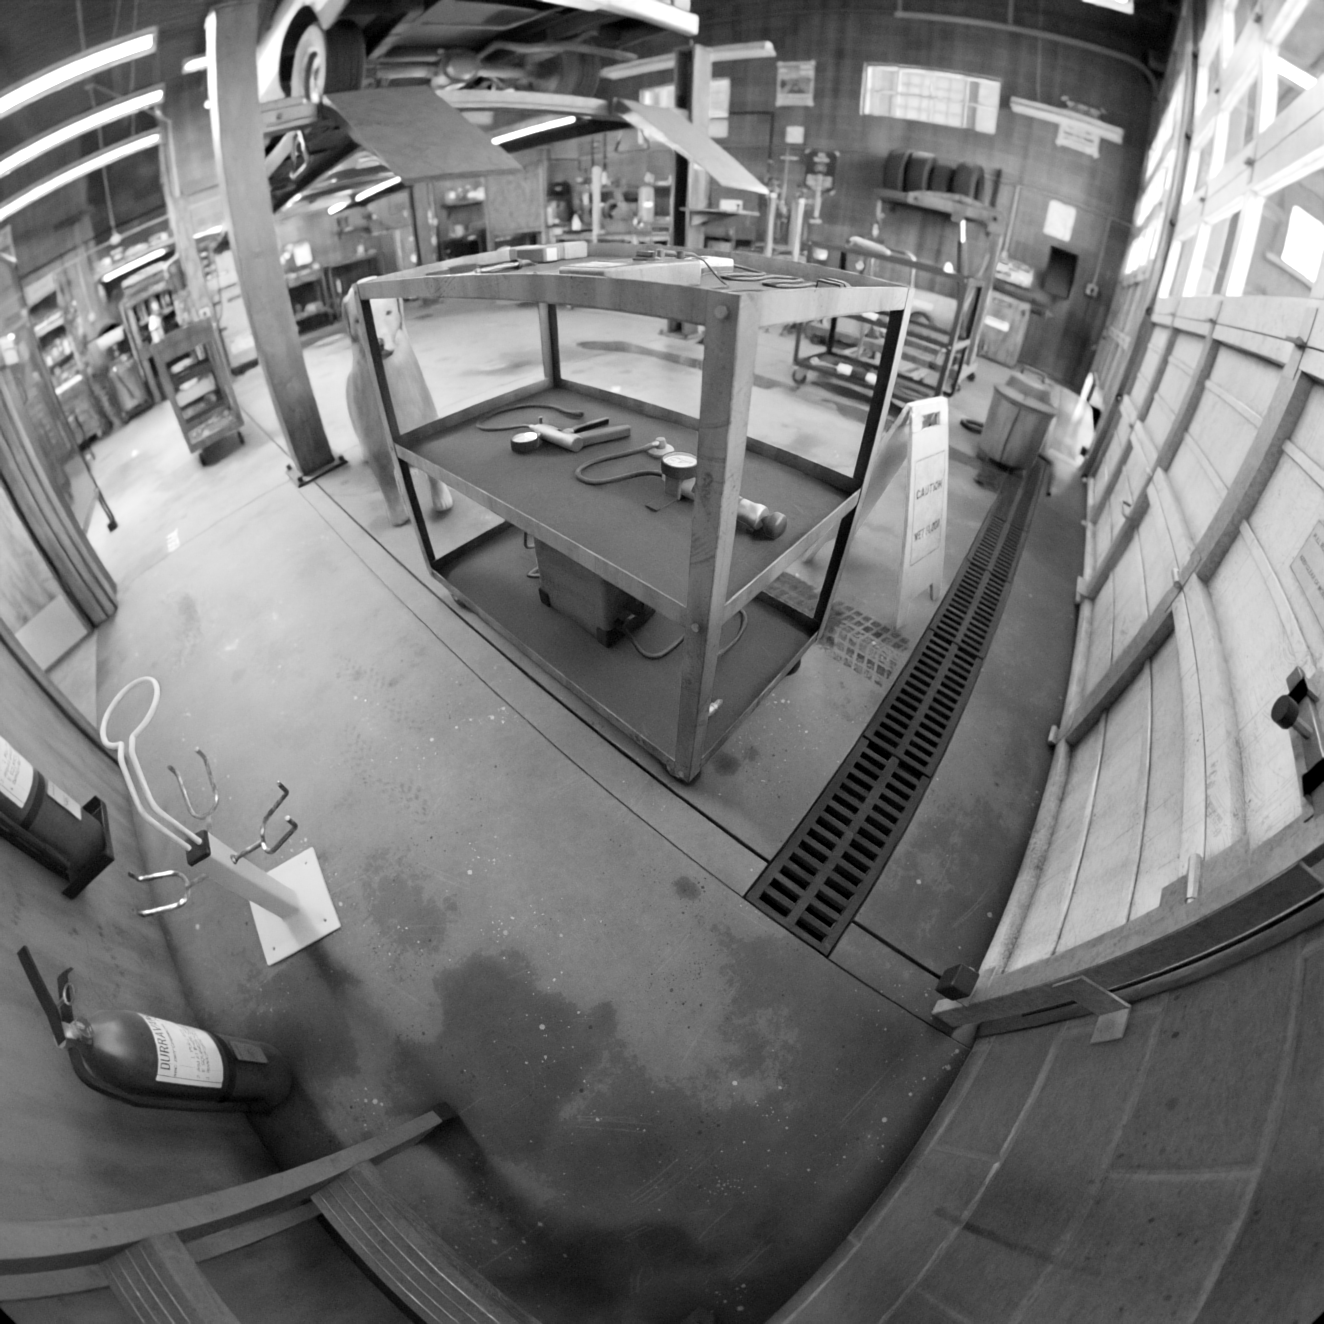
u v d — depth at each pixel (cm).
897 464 134.3
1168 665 69.4
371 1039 65.2
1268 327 39.6
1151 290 144.0
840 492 91.0
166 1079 30.5
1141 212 224.7
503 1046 68.1
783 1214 48.0
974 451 235.4
